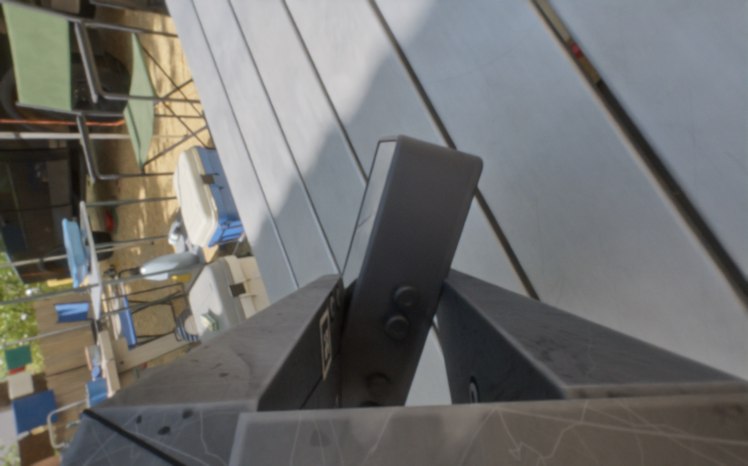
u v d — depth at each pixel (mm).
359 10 268
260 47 379
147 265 1967
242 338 65
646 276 161
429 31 226
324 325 87
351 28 276
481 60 204
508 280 209
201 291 1601
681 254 151
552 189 185
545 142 184
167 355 4315
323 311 89
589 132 169
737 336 142
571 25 169
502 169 203
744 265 138
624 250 165
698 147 143
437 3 219
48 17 1563
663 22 145
